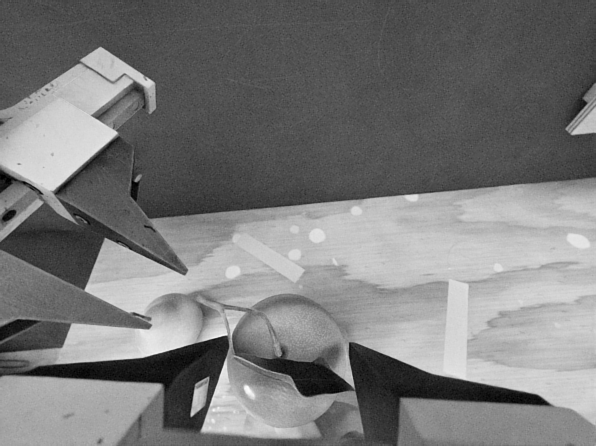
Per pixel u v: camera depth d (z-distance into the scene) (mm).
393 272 397
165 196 443
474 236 419
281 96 314
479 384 74
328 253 422
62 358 365
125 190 125
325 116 339
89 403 56
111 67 148
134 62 275
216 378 105
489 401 65
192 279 415
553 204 441
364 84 308
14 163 107
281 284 399
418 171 429
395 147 386
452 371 322
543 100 338
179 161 384
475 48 283
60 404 55
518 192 459
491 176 449
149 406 57
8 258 99
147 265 434
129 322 116
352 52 279
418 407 59
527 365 321
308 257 421
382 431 72
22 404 55
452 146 391
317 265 412
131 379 68
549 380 311
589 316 345
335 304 377
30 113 117
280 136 359
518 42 281
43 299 102
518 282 375
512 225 425
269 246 437
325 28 260
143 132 342
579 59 299
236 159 387
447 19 260
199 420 88
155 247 128
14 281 98
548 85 322
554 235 410
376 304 373
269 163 397
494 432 53
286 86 304
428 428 53
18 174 108
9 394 58
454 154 404
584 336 333
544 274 379
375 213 457
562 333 337
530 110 349
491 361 326
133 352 362
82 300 108
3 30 247
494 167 432
